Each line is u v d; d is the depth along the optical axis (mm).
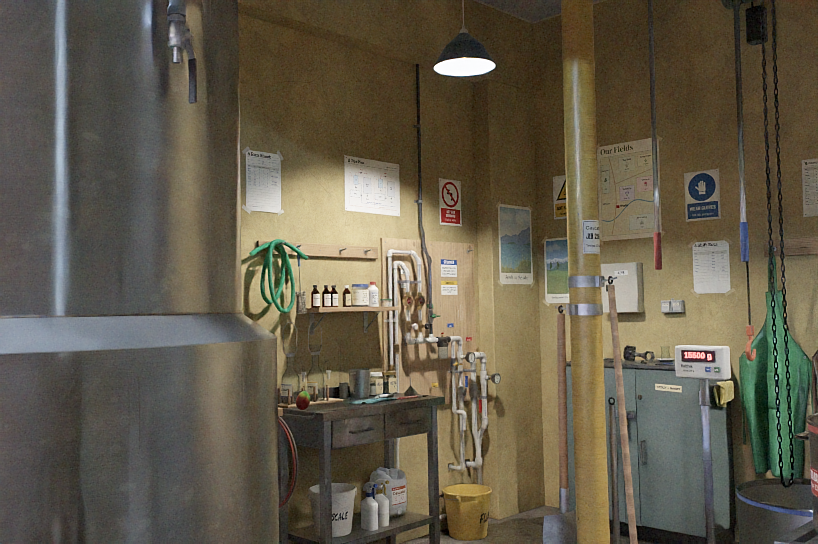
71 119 1539
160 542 1522
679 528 4387
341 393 4187
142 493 1501
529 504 5294
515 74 5415
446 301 4965
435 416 4195
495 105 5243
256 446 1776
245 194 3973
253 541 1749
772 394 4283
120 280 1579
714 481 4378
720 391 4373
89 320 1528
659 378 4481
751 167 4528
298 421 3806
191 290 1715
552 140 5443
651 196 4936
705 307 4690
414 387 4728
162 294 1647
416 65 4859
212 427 1631
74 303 1525
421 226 4809
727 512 4471
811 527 2539
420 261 4689
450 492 4843
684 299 4778
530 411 5353
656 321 4897
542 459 5421
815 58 4314
